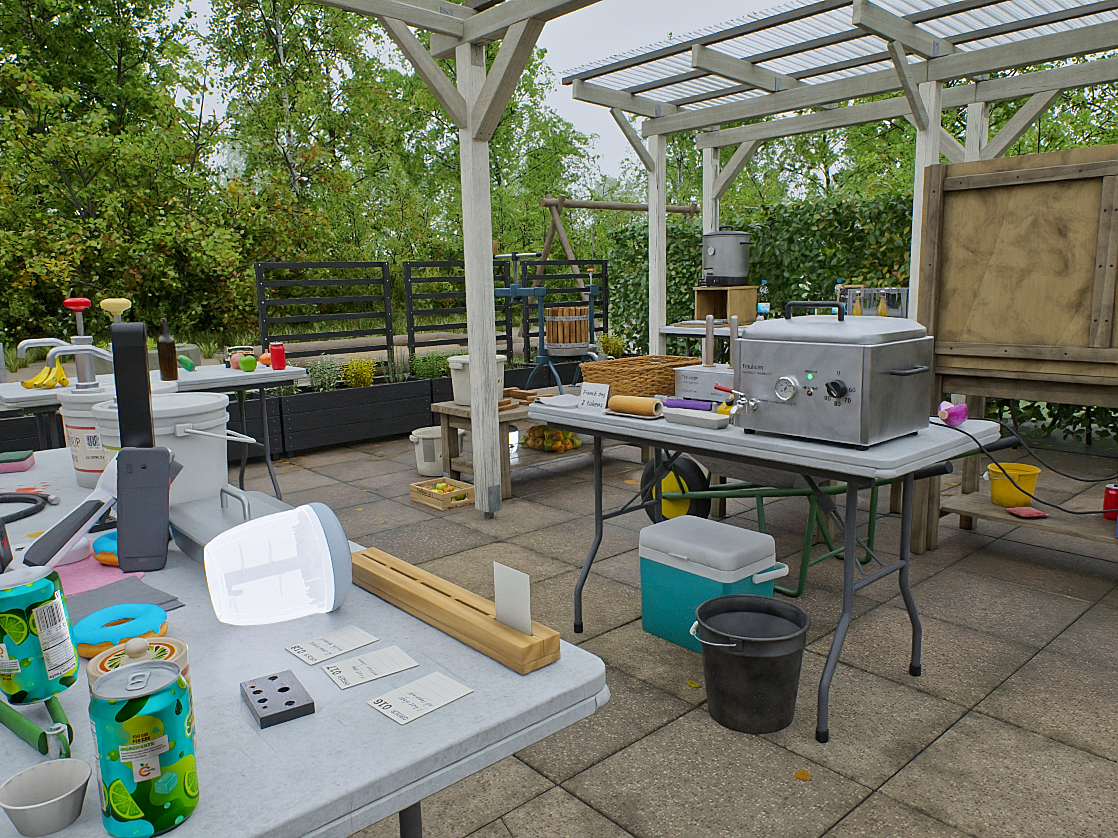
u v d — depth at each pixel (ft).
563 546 11.581
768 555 8.169
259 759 2.304
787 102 17.423
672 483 11.692
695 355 25.041
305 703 2.526
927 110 15.291
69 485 5.589
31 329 49.894
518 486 14.976
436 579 3.354
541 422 21.540
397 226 60.829
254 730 2.455
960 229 10.076
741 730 6.773
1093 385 9.352
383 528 12.643
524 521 12.816
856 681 7.573
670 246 23.884
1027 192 9.468
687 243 24.924
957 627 8.650
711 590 7.951
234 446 17.013
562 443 15.341
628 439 7.759
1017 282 9.672
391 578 3.378
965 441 6.487
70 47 60.722
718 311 21.567
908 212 19.704
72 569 3.880
